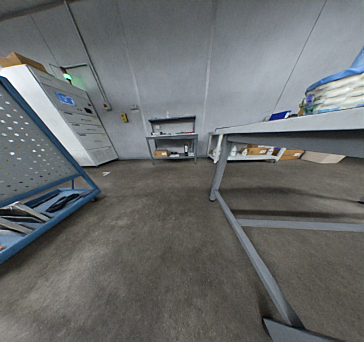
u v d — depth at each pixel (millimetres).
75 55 1456
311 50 1250
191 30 1232
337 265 400
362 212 632
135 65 1469
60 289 380
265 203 760
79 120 1593
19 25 1323
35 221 566
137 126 2027
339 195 798
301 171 1277
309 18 1114
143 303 336
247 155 1790
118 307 331
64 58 1486
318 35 1178
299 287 350
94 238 569
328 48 1230
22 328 304
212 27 1204
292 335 207
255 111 1699
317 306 311
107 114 1931
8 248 418
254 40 1239
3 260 405
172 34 1263
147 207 793
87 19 1246
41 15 1256
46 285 393
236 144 2088
